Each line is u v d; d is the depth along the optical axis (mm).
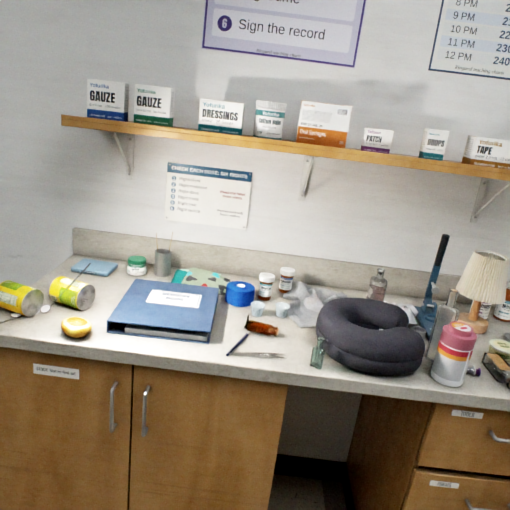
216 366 1125
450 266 1664
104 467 1270
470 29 1419
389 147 1402
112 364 1163
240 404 1181
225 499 1283
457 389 1128
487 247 1635
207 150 1580
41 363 1174
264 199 1623
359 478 1726
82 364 1168
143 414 1162
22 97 1556
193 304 1331
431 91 1483
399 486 1312
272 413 1185
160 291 1390
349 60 1466
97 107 1378
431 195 1588
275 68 1487
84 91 1539
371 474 1587
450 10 1406
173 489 1281
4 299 1209
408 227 1627
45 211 1678
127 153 1589
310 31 1446
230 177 1598
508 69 1449
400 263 1671
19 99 1558
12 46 1506
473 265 1412
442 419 1165
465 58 1446
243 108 1370
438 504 1252
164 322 1209
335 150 1329
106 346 1134
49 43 1497
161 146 1584
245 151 1574
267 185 1607
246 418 1194
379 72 1474
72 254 1726
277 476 1974
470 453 1194
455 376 1123
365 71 1475
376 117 1518
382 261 1672
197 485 1272
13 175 1642
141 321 1199
